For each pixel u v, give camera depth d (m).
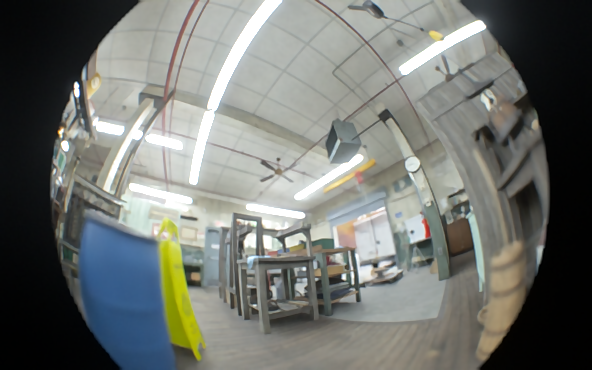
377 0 0.837
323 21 1.343
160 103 1.760
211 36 1.300
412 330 0.658
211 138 3.256
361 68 2.080
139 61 1.021
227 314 1.608
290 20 1.321
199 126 2.865
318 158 3.959
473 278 0.861
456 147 0.765
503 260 0.179
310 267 1.726
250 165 4.397
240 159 4.105
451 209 3.144
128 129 1.248
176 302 0.611
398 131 2.526
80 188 0.334
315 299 1.572
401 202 4.558
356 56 1.876
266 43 1.639
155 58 1.178
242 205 6.251
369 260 6.219
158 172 3.923
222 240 2.926
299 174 5.070
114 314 0.129
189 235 4.475
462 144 0.720
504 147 0.391
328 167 4.846
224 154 3.829
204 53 1.527
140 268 0.323
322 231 7.157
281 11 1.167
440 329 0.477
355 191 6.178
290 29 1.463
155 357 0.164
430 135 3.519
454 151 0.780
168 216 2.756
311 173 5.076
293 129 3.384
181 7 0.591
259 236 2.496
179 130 2.798
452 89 0.732
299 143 3.493
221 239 2.923
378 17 0.781
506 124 0.210
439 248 1.607
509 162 0.361
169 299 0.603
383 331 0.825
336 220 6.560
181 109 2.108
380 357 0.496
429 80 1.996
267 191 5.903
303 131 3.464
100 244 0.198
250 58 1.831
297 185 5.699
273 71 2.116
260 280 1.326
